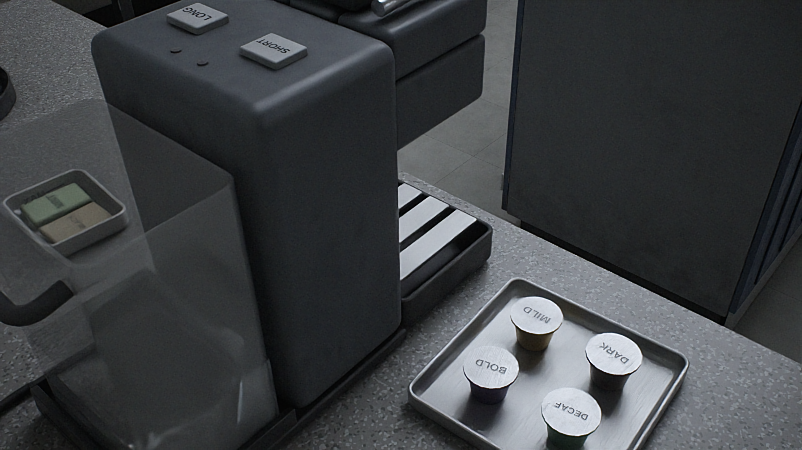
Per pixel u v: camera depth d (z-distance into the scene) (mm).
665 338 590
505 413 534
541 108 1799
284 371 496
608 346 543
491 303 602
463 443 519
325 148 422
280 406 528
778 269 1981
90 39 1019
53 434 530
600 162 1762
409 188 683
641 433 518
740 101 1469
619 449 510
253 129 381
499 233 691
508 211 2044
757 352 577
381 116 450
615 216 1810
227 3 481
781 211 1620
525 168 1927
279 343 480
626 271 1884
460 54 506
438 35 478
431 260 652
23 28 1049
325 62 416
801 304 1882
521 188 1971
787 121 1428
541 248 674
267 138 386
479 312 592
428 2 477
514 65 1793
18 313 350
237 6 477
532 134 1857
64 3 2993
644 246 1796
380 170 471
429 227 687
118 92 455
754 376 560
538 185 1926
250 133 382
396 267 534
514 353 577
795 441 516
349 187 454
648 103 1604
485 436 520
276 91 393
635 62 1577
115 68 442
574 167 1820
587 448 511
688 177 1626
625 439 516
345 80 415
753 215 1569
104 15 3134
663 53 1526
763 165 1501
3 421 540
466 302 624
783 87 1402
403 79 473
